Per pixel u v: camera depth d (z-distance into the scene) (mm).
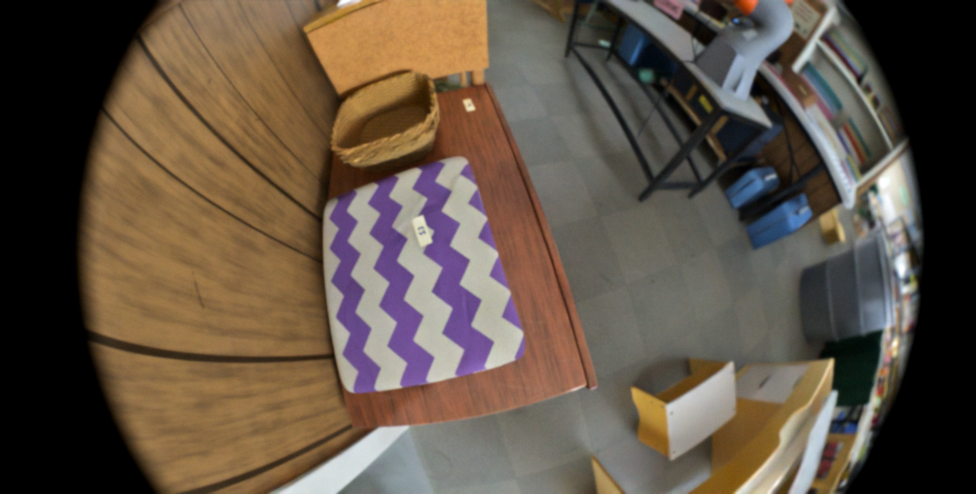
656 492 553
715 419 468
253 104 235
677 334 801
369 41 385
